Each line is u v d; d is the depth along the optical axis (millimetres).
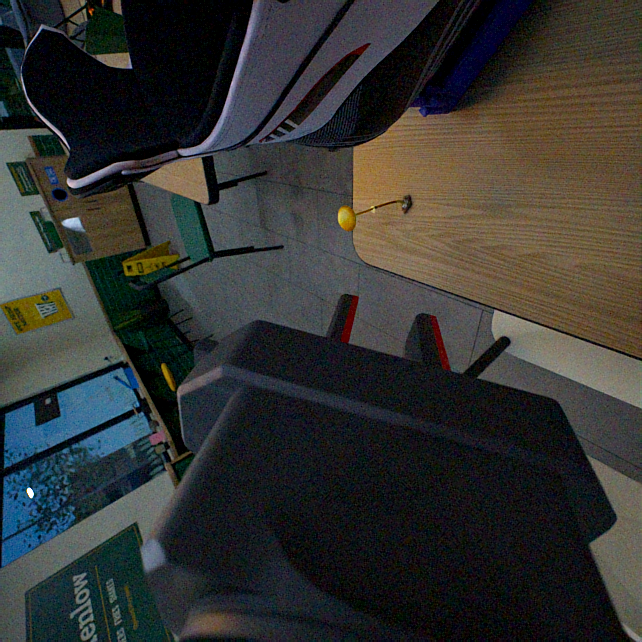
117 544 2762
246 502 60
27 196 4322
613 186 228
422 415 80
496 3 216
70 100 156
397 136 343
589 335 271
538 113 246
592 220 244
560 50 225
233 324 3308
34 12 1188
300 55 123
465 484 70
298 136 184
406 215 369
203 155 157
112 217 4507
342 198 1489
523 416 85
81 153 150
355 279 1615
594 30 209
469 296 343
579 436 1041
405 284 1379
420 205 351
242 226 2378
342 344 98
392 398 83
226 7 173
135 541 2776
